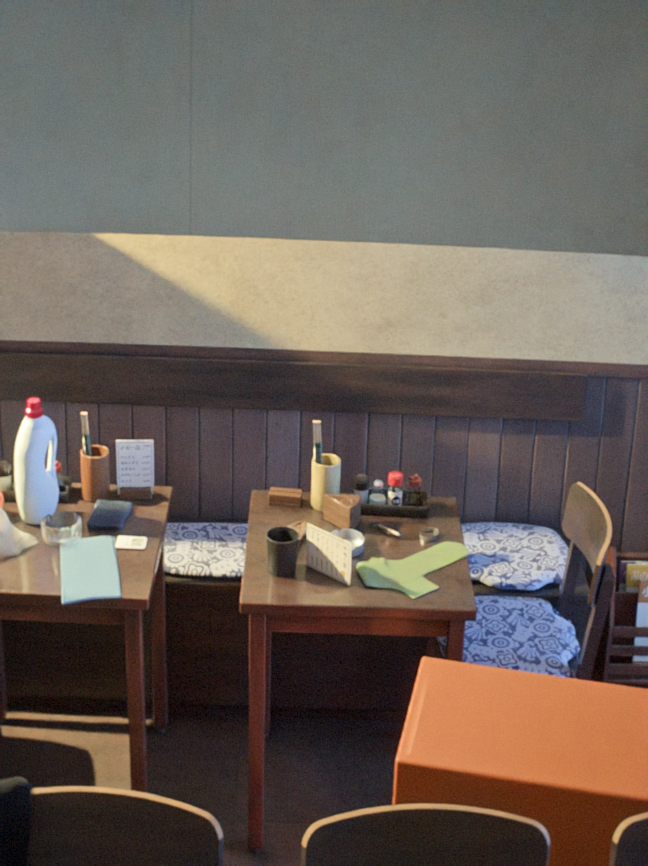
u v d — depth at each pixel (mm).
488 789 2784
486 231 1175
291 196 1164
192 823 2186
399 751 2836
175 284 4072
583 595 3984
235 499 4312
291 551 3409
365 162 1154
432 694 3026
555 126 1143
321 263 4052
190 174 1157
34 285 4071
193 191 1162
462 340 4134
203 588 3968
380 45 1120
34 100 1134
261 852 3615
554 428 4232
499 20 1113
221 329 4121
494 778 2772
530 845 2192
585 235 1176
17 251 4034
